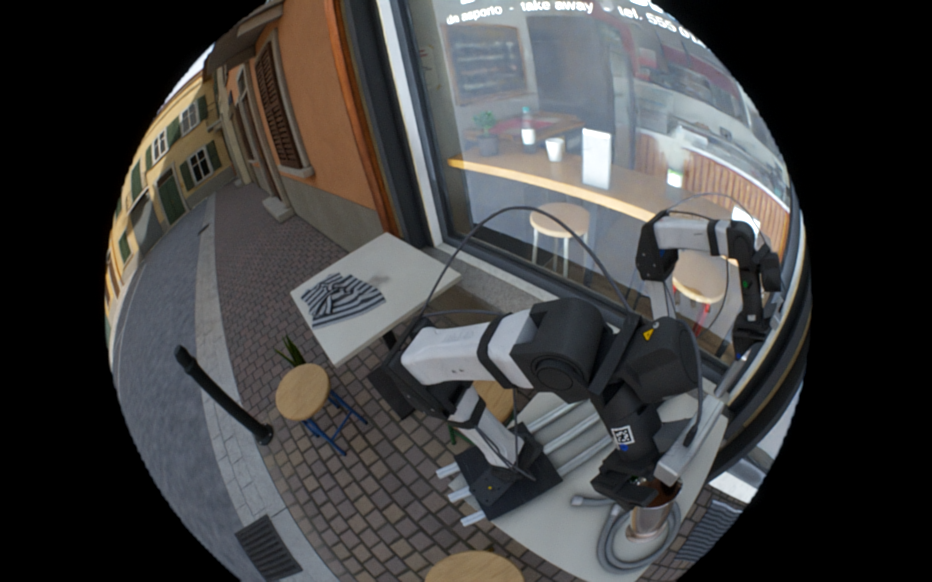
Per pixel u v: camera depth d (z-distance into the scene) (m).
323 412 1.713
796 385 0.281
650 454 0.236
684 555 0.613
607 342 0.270
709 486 0.900
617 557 0.429
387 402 1.686
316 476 1.401
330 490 1.334
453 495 0.635
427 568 0.991
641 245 0.573
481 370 0.329
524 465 0.543
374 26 0.885
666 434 0.214
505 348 0.279
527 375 0.277
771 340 0.488
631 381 0.225
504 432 0.522
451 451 1.457
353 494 1.314
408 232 1.596
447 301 1.970
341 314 1.196
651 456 0.232
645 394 0.223
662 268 0.545
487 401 1.149
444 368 0.368
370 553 1.060
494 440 0.502
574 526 0.534
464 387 0.472
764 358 0.528
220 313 2.716
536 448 0.676
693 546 0.629
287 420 1.687
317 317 1.208
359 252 1.523
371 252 1.500
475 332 0.335
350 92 1.213
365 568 0.990
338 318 1.182
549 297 1.282
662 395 0.212
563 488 0.615
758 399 0.478
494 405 1.132
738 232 0.345
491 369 0.304
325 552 1.042
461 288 1.422
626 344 0.231
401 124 1.230
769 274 0.302
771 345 0.490
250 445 1.547
